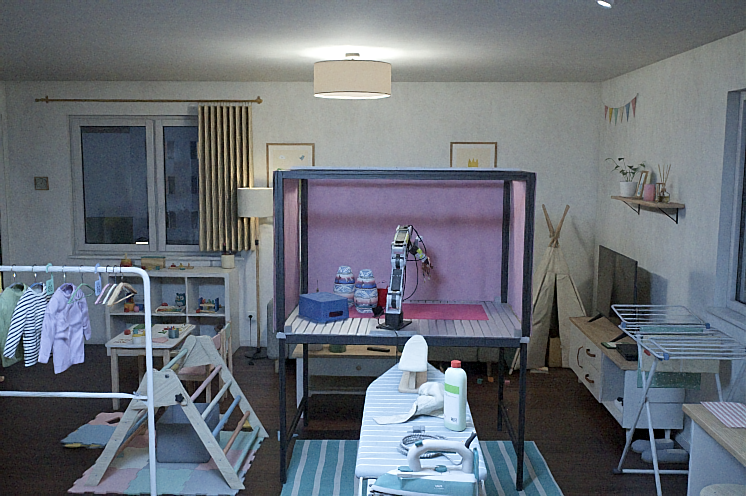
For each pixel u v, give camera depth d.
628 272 5.050
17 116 6.793
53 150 6.820
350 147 6.718
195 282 6.786
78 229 6.946
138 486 3.995
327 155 6.734
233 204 6.679
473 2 3.195
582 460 4.395
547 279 6.237
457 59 5.078
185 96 6.715
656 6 3.258
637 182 5.429
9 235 6.868
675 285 4.773
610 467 4.298
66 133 6.800
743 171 4.044
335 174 3.811
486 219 4.742
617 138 6.072
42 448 4.528
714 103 4.210
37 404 5.323
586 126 6.619
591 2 3.181
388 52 4.754
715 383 4.160
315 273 4.835
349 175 3.808
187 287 6.529
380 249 4.805
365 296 4.380
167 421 4.505
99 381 5.870
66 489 3.976
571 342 5.884
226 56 4.991
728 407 3.120
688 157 4.580
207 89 6.700
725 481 3.177
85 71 5.944
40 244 6.933
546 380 5.963
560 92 6.590
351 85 4.586
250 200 6.344
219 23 3.740
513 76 6.134
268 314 6.024
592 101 6.590
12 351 2.994
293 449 4.509
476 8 3.324
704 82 4.351
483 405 5.356
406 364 2.784
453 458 2.194
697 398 4.406
